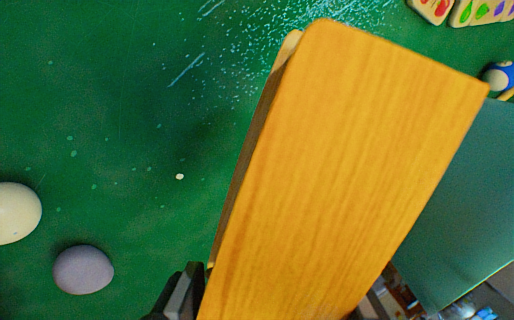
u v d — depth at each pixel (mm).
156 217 324
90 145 231
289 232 77
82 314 392
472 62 412
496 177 211
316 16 247
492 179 212
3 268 271
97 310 402
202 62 231
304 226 76
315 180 71
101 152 241
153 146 262
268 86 143
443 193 241
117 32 186
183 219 347
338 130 66
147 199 300
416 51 336
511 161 210
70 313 377
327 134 67
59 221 265
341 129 66
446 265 228
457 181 233
